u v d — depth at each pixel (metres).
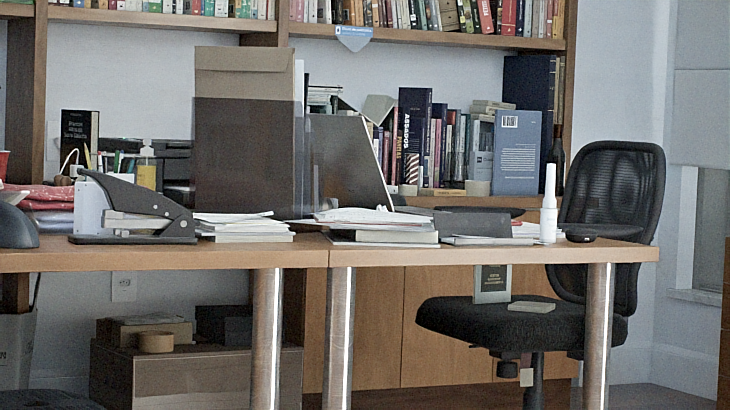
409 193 4.867
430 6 5.027
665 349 5.824
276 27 4.764
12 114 4.611
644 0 5.775
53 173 4.769
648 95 5.816
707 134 5.598
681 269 5.798
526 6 5.205
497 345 3.824
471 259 3.006
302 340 4.728
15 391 4.350
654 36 5.809
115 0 4.531
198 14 4.654
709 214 5.790
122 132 4.863
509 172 5.103
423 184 5.153
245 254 2.781
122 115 4.859
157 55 4.899
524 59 5.377
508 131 5.088
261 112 3.193
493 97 5.496
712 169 5.781
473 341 3.893
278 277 2.890
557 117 5.271
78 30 4.773
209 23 4.660
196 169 3.294
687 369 5.707
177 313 4.994
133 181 3.368
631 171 4.205
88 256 2.644
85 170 2.786
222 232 2.939
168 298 4.976
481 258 3.016
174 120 4.941
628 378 5.851
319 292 4.729
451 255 2.984
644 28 5.784
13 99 4.602
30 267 2.599
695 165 5.655
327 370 2.974
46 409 4.120
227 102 3.235
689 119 5.685
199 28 4.726
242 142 3.225
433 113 5.216
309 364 4.731
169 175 3.869
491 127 5.442
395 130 5.084
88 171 2.788
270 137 3.187
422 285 4.898
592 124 5.706
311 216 3.258
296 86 3.189
